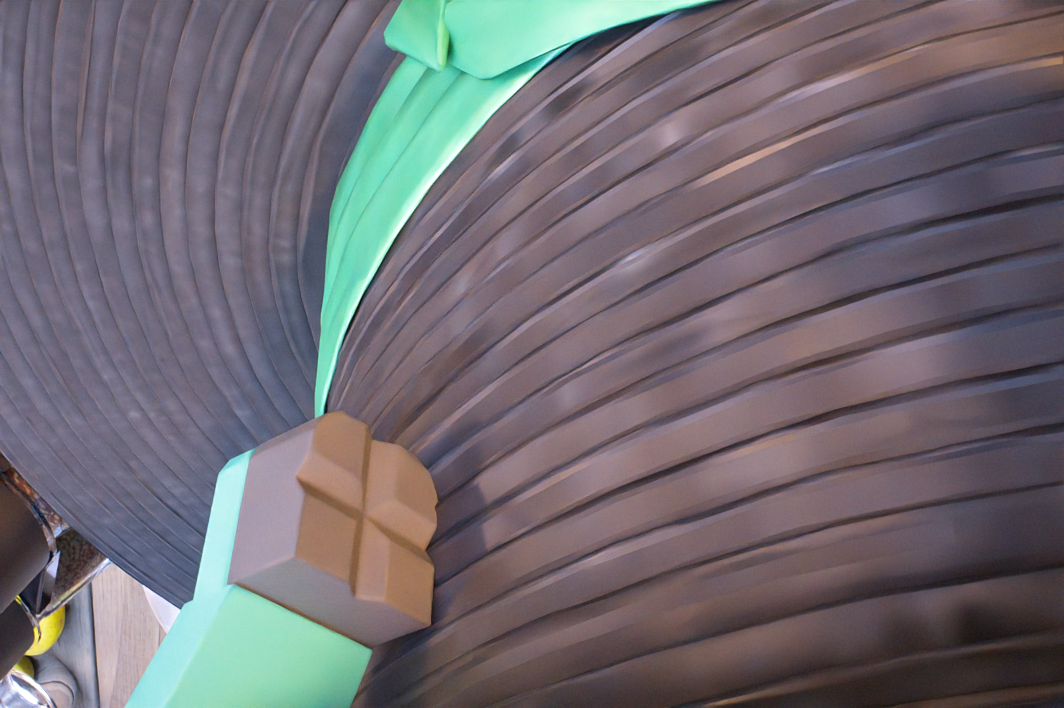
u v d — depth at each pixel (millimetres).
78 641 850
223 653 104
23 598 341
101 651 844
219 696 104
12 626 338
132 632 805
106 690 883
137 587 763
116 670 853
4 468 303
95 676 881
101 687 883
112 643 829
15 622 339
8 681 904
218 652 104
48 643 816
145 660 823
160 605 604
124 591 774
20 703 908
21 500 302
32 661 869
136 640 810
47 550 311
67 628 845
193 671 102
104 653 844
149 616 780
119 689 871
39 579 330
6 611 337
